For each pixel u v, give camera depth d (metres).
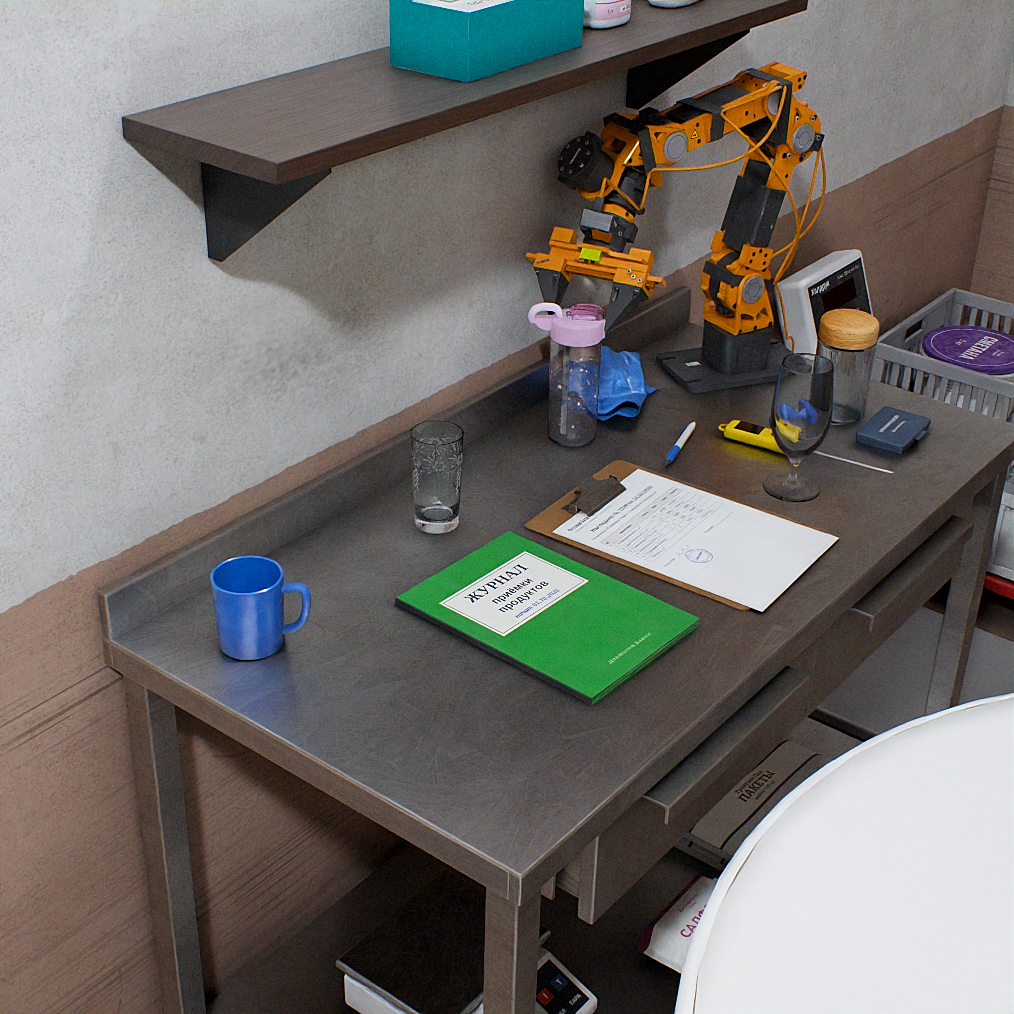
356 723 1.637
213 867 2.079
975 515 2.320
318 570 1.892
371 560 1.915
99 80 1.515
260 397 1.847
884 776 1.194
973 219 3.520
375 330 1.975
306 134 1.509
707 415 2.280
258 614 1.697
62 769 1.791
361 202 1.874
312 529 1.975
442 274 2.045
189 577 1.823
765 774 2.505
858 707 2.919
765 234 2.285
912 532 2.013
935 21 3.004
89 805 1.847
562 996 2.102
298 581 1.870
